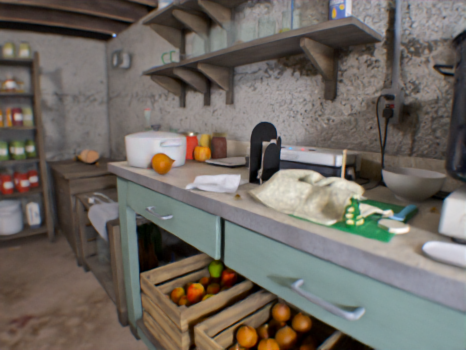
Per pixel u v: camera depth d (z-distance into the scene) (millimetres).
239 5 1300
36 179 2351
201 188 713
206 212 682
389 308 372
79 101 2621
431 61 753
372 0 853
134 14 2125
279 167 870
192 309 975
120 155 2715
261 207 581
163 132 1086
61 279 1781
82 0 1859
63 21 2133
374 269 376
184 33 1653
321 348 784
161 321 1082
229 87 1392
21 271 1837
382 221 476
